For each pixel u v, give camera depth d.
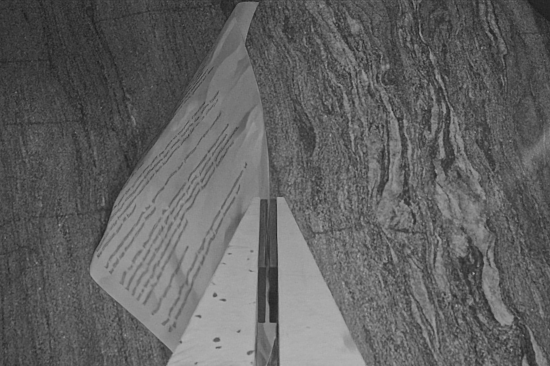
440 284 0.299
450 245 0.305
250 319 0.113
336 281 0.298
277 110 0.326
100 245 0.289
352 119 0.326
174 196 0.254
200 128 0.253
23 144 0.316
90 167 0.313
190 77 0.331
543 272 0.302
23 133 0.318
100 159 0.315
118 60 0.333
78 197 0.308
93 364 0.282
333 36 0.342
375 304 0.295
